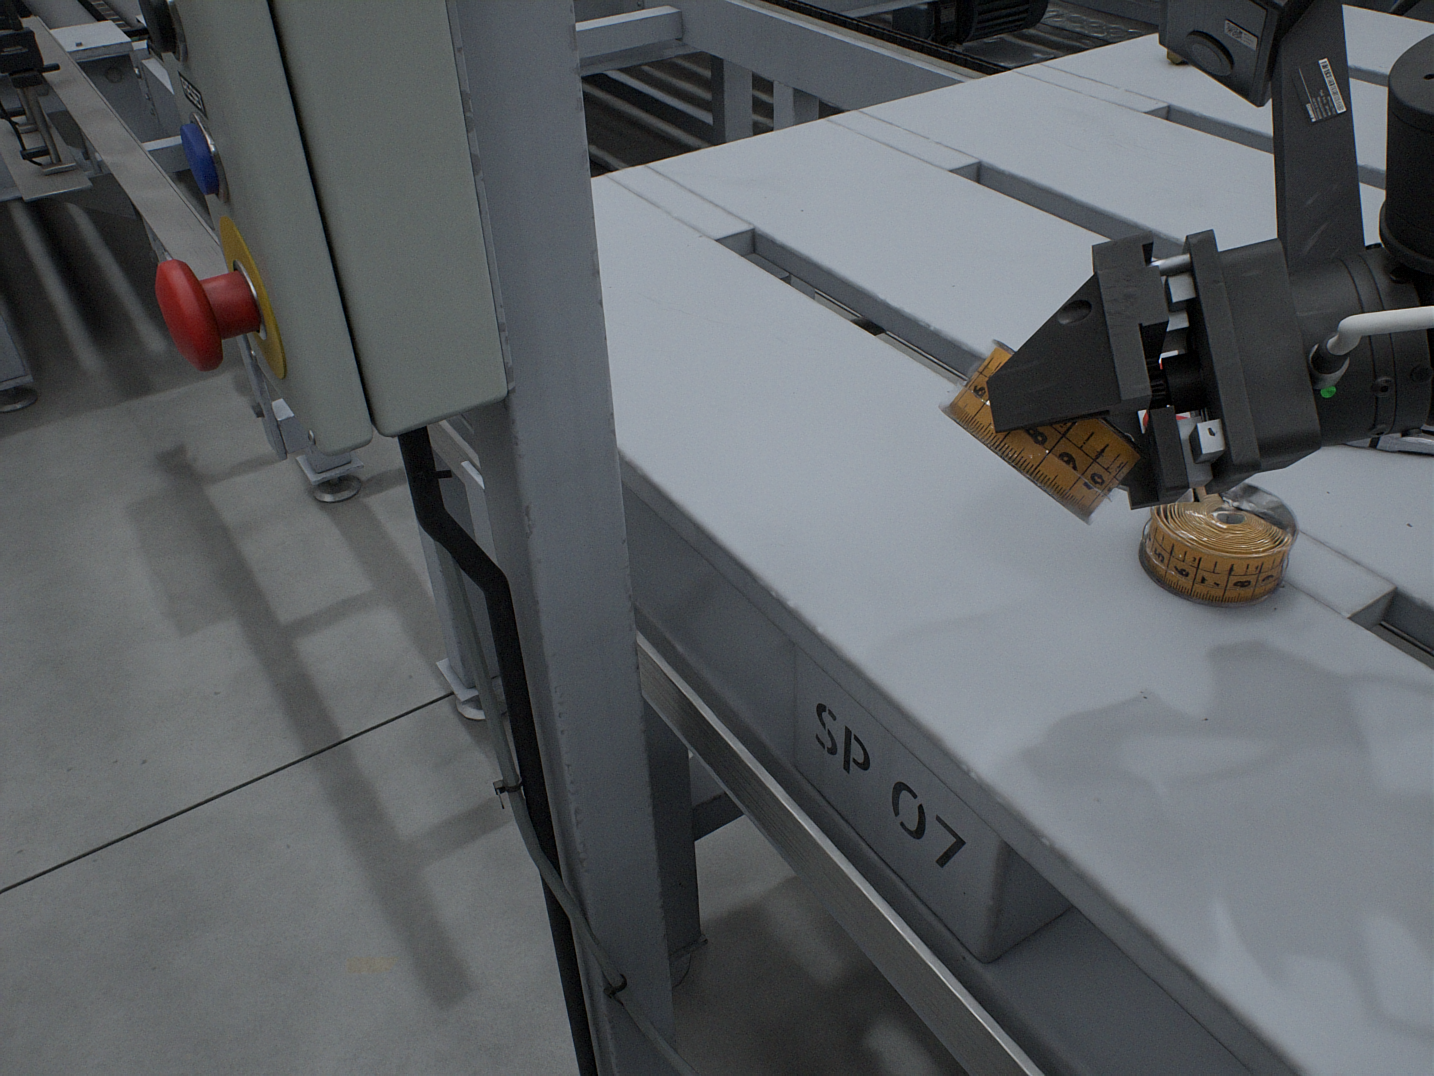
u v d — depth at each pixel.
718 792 1.141
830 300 2.527
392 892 1.359
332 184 0.379
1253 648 0.514
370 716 1.584
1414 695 0.489
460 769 1.505
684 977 1.262
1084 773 0.461
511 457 0.501
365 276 0.401
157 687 1.641
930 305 0.782
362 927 1.324
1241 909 0.411
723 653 0.712
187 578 1.833
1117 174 0.956
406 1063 1.195
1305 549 0.567
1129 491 0.419
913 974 0.525
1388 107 0.319
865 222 0.895
